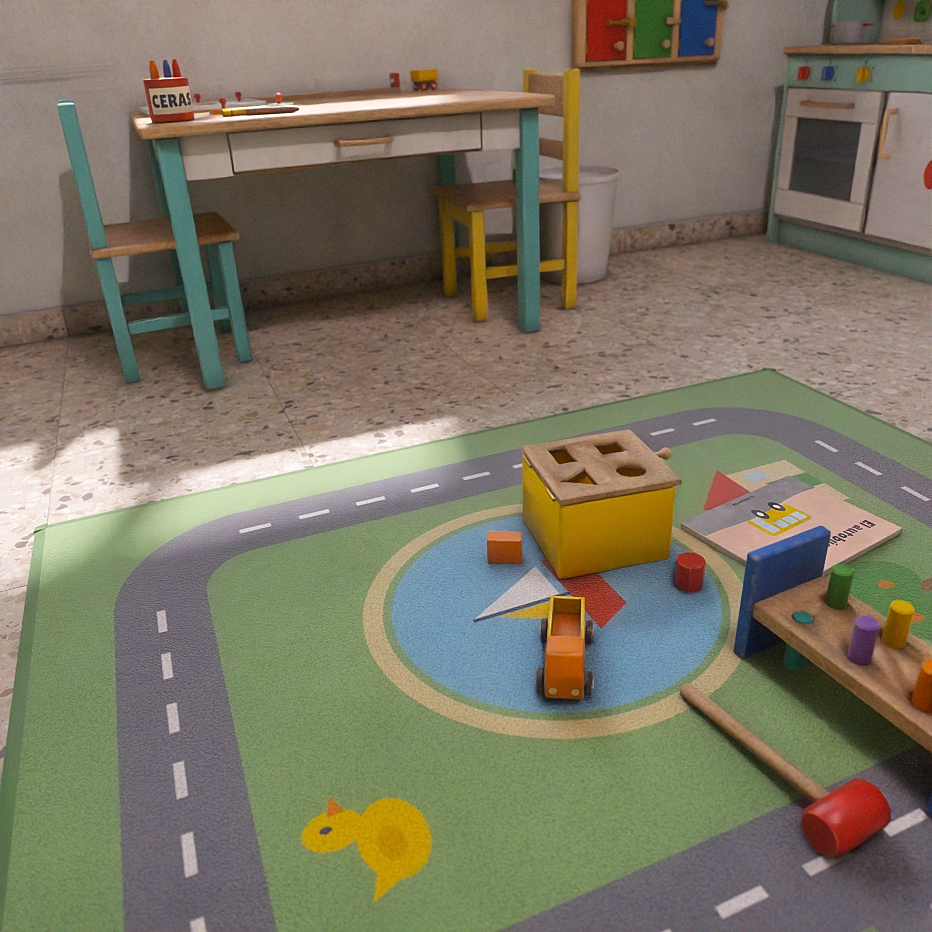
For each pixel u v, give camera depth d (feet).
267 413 4.903
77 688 2.790
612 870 2.088
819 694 2.609
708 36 7.448
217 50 6.084
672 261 7.767
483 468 4.114
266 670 2.834
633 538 3.229
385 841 2.197
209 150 4.712
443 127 5.172
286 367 5.609
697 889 2.028
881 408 4.577
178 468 4.298
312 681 2.775
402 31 6.529
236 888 2.087
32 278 6.246
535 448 3.451
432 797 2.321
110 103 5.960
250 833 2.237
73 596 3.278
